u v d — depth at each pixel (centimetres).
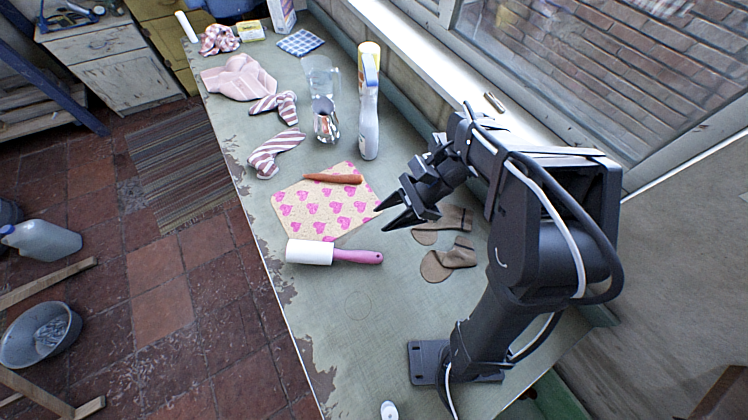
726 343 37.6
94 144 190.3
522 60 201.3
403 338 52.7
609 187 21.3
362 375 49.4
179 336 129.7
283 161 74.8
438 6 69.4
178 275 145.0
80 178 175.2
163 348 126.9
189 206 166.3
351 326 53.6
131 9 160.8
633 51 144.6
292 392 119.7
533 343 32.4
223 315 135.2
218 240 155.8
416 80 75.2
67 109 170.5
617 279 17.5
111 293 139.0
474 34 219.0
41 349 124.8
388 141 79.8
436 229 64.5
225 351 127.1
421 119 77.5
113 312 134.4
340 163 74.7
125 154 186.6
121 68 179.2
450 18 66.6
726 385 35.5
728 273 34.1
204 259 149.8
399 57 77.6
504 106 59.6
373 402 47.3
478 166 32.7
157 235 156.3
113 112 207.4
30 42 175.7
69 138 192.5
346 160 75.6
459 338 39.4
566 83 181.3
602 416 67.6
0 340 126.3
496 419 85.2
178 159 185.1
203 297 139.3
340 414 46.3
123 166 181.2
